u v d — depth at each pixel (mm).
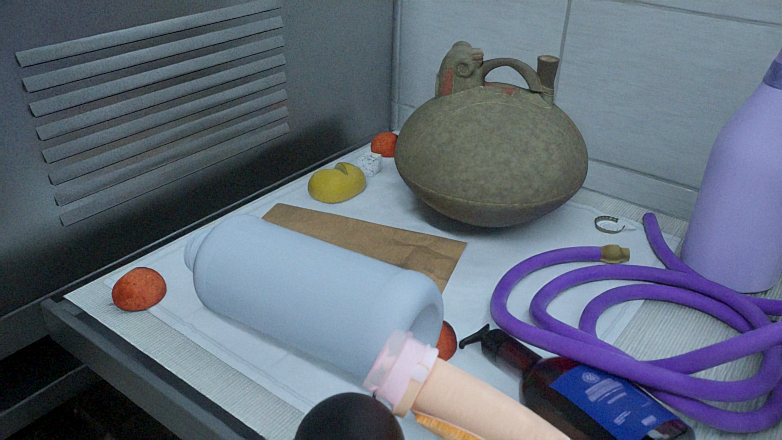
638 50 757
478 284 604
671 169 790
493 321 558
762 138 539
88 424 994
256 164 802
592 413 409
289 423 457
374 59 925
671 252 635
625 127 803
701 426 466
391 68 986
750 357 530
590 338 465
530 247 661
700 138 755
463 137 602
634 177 822
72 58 573
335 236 665
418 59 949
